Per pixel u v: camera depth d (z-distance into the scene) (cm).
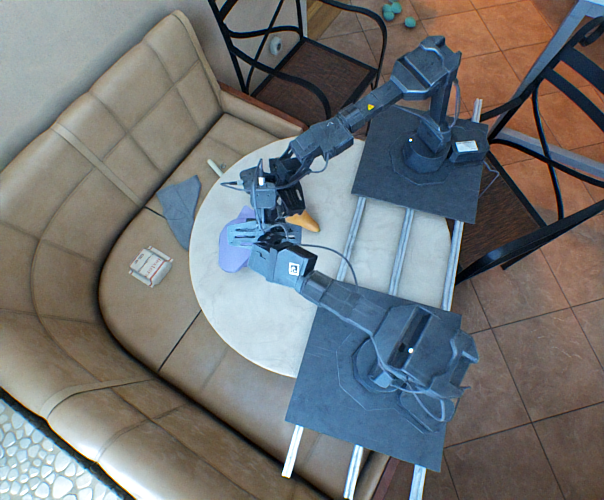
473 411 153.5
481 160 109.3
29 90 100.4
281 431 111.1
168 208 139.7
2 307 90.9
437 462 80.6
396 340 48.0
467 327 166.7
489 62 228.3
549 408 153.5
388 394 85.2
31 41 95.1
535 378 158.1
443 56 68.7
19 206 100.9
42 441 76.5
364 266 100.9
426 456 81.1
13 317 91.3
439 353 46.8
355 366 82.9
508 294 172.2
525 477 144.3
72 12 100.4
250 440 112.3
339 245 103.4
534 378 158.1
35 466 74.8
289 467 81.2
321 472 107.1
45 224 109.8
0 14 86.7
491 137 146.4
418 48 70.9
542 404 154.1
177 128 141.0
